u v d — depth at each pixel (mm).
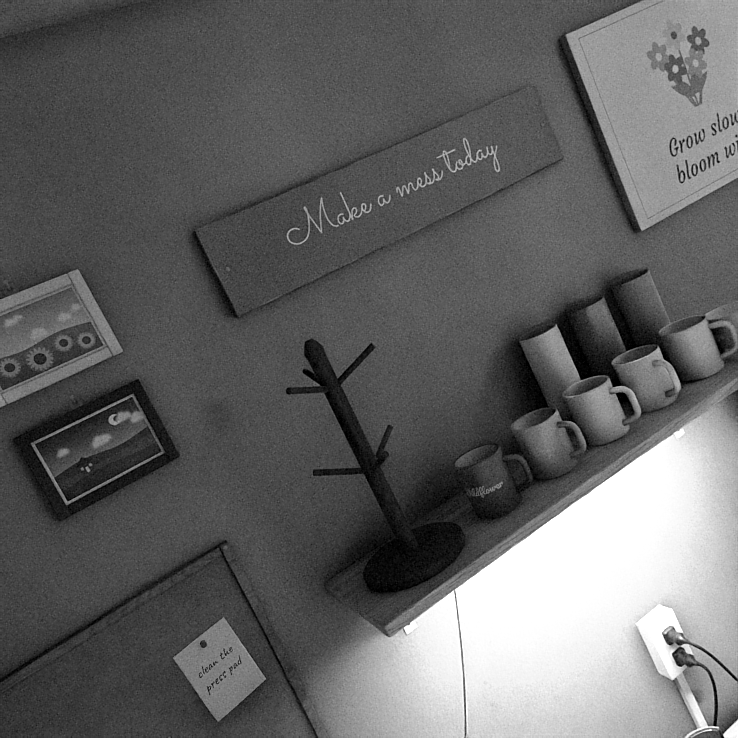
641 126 1468
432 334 1293
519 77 1383
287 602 1173
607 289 1447
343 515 1215
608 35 1441
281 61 1202
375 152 1262
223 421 1143
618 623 1426
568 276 1412
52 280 1042
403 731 1243
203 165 1146
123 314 1091
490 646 1314
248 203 1171
